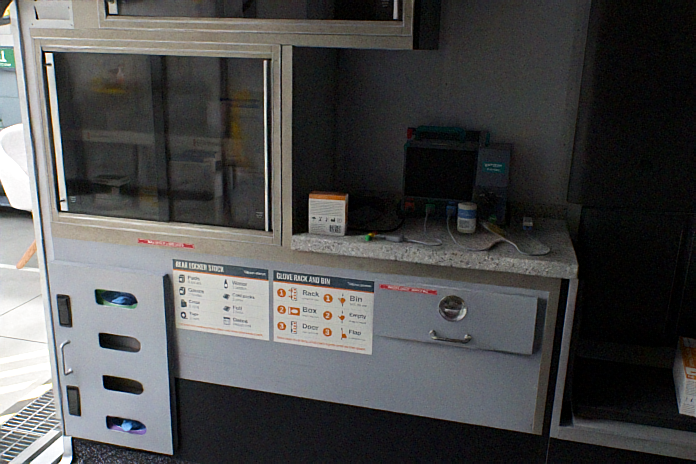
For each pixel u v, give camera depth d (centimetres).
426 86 191.8
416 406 174.4
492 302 160.0
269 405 185.9
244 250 174.3
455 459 175.8
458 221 175.1
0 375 261.1
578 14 176.6
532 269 154.6
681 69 170.7
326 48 184.4
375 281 166.2
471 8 183.0
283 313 176.6
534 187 192.0
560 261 153.6
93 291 186.7
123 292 189.5
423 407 173.9
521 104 186.6
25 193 347.6
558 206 190.5
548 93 184.1
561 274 153.3
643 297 188.4
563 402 177.1
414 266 163.6
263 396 185.6
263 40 157.5
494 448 172.0
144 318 184.8
